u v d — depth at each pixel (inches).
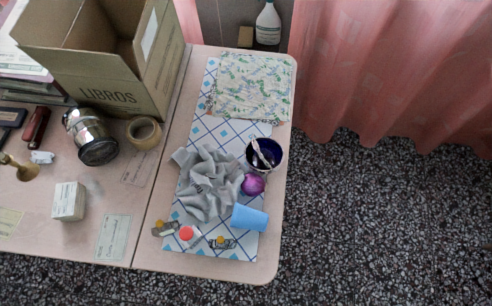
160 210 35.67
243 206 33.74
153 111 37.87
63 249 33.75
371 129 64.47
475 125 64.32
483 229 64.56
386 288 59.63
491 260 62.00
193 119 40.67
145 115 38.74
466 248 62.92
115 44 45.33
